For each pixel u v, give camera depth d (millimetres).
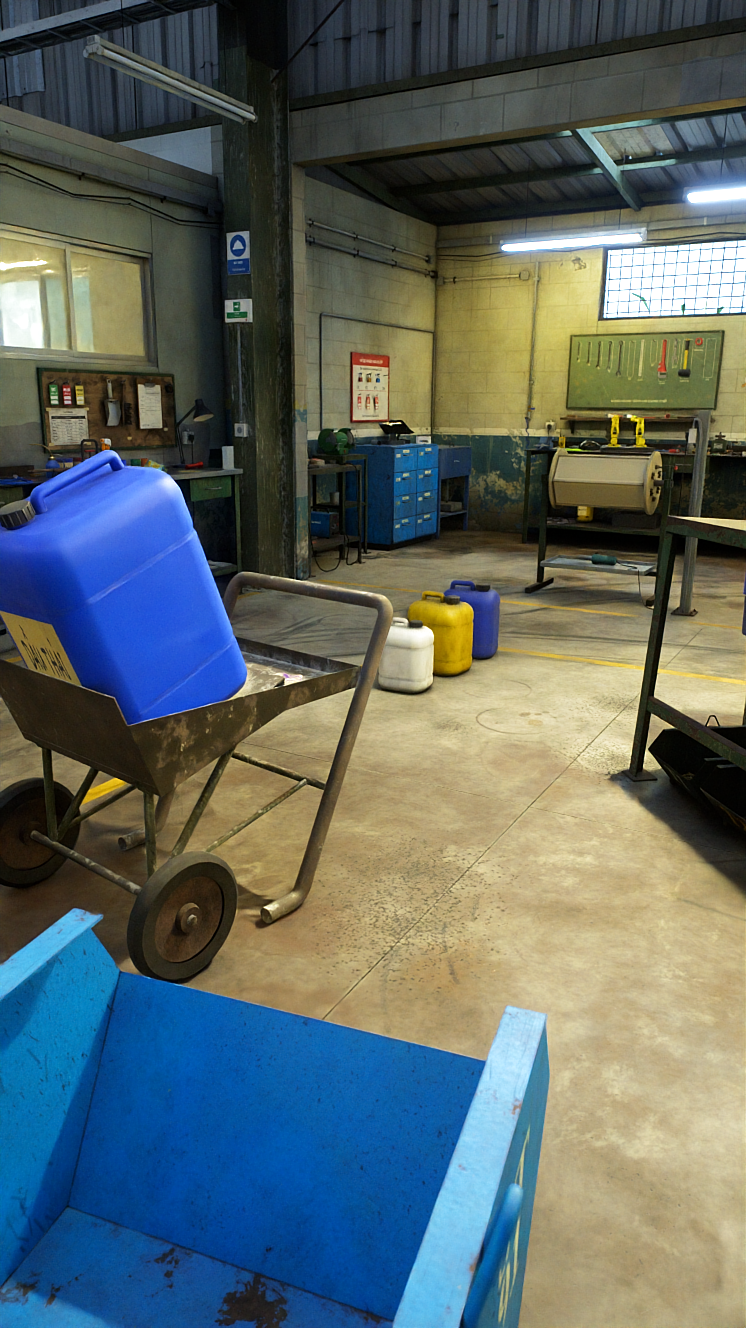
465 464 9434
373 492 8266
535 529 9465
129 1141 1374
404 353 9017
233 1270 1277
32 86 7163
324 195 7489
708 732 2838
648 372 8552
